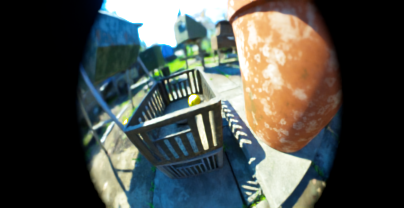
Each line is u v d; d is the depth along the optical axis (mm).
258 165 200
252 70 186
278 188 130
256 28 118
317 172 146
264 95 176
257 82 184
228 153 416
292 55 83
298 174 126
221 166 347
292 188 110
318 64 52
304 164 134
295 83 97
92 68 182
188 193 283
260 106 204
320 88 61
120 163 356
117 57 391
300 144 144
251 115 272
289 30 69
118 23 296
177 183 318
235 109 417
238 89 933
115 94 2582
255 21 111
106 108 272
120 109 1148
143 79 3031
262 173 179
